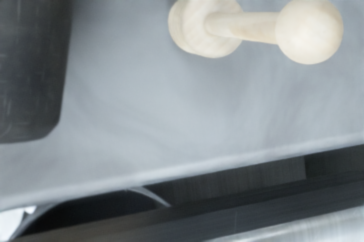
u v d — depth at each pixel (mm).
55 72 156
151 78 204
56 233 399
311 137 229
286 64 220
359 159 848
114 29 198
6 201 196
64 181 201
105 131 202
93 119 200
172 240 239
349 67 229
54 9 151
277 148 225
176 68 207
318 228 247
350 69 229
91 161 203
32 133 153
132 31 200
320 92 227
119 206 884
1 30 138
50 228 857
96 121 201
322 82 226
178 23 183
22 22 142
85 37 195
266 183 962
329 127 231
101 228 261
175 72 207
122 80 201
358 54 229
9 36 140
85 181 203
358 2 226
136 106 204
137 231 253
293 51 104
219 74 212
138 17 200
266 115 221
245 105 218
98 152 203
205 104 212
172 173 213
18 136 149
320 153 991
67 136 199
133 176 208
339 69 228
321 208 258
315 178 463
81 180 203
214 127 215
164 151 210
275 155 225
